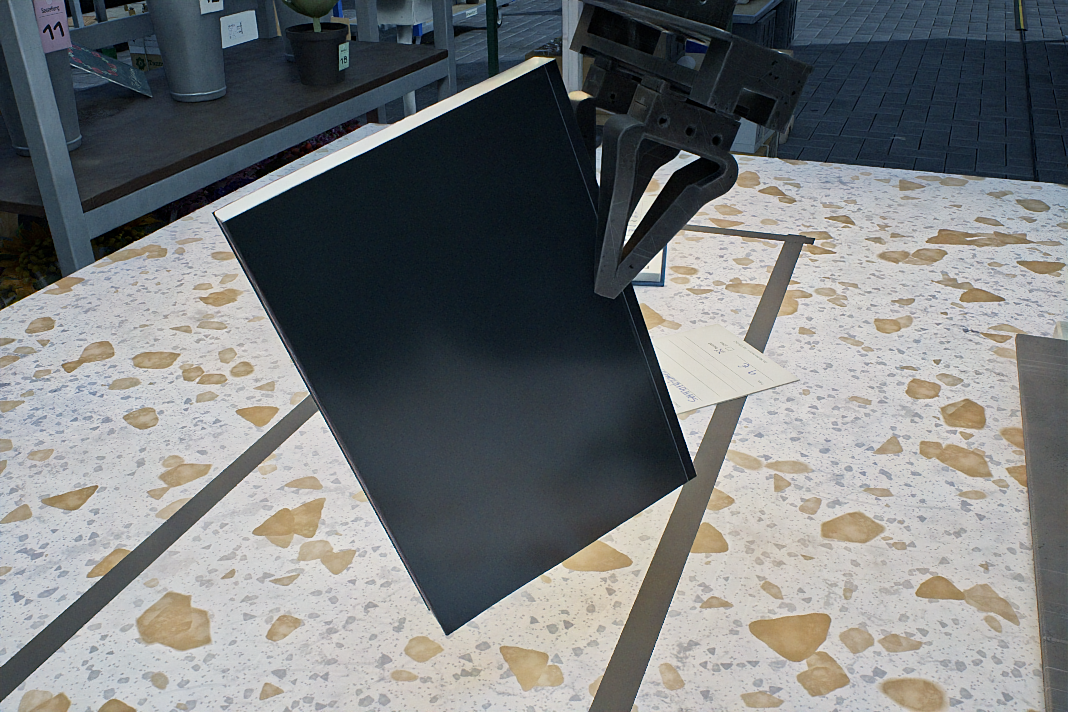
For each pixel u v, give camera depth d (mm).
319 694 469
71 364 772
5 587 541
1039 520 500
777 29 5648
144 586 540
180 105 1552
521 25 6716
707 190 388
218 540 574
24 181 1222
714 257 934
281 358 773
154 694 471
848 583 530
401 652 492
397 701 465
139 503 608
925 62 5432
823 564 544
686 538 566
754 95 351
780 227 1000
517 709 459
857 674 473
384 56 1856
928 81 5034
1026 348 663
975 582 528
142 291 894
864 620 505
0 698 470
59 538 579
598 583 534
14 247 1379
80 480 631
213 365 765
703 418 681
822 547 557
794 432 663
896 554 550
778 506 591
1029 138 4103
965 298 842
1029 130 4199
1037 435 569
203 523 589
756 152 3475
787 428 667
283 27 1797
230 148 1376
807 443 651
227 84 1676
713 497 601
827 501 594
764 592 525
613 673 477
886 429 663
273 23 2057
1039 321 801
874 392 707
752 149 3461
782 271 901
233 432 678
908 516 580
